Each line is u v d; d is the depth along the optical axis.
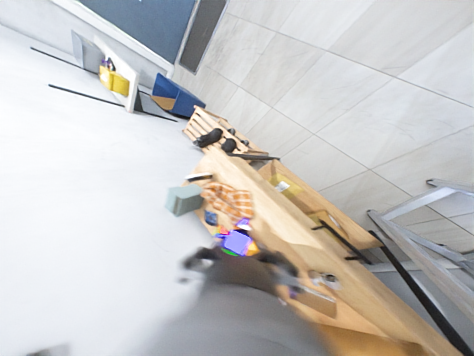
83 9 0.913
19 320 0.192
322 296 0.267
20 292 0.208
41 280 0.226
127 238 0.336
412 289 0.433
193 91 1.408
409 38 0.579
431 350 0.197
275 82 0.927
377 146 0.705
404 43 0.589
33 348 0.183
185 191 0.387
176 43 1.330
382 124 0.678
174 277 0.327
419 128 0.614
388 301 0.263
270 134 1.025
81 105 0.642
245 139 1.035
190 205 0.404
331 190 0.868
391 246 0.756
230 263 0.104
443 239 0.642
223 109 1.232
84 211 0.331
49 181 0.339
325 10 0.710
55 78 0.696
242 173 0.331
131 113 0.852
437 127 0.586
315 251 0.265
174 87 1.348
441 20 0.528
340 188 0.838
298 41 0.805
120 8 0.993
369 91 0.680
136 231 0.359
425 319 0.509
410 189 0.669
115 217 0.357
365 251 0.832
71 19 0.923
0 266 0.216
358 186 0.785
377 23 0.620
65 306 0.220
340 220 0.723
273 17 0.853
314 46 0.768
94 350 0.205
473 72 0.513
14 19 0.827
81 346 0.202
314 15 0.739
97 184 0.398
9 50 0.667
